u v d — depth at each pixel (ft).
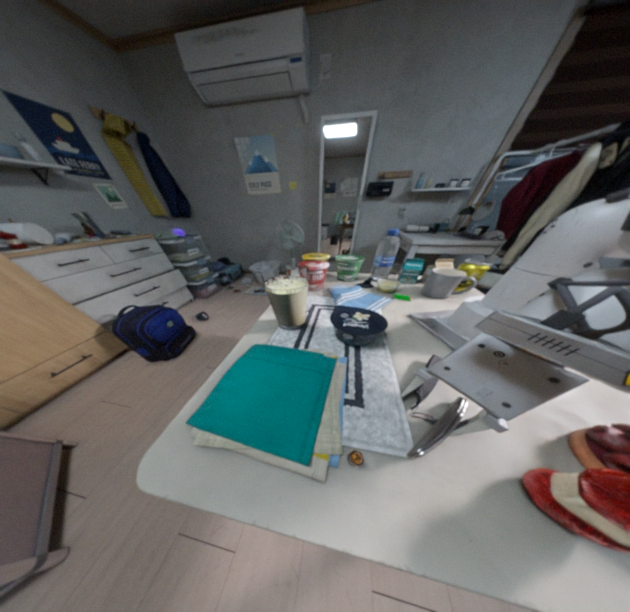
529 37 3.362
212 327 4.727
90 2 3.422
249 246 7.644
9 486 1.620
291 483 0.576
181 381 3.251
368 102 4.256
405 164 4.929
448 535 0.480
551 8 3.143
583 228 0.679
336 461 0.610
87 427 2.582
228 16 3.687
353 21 3.550
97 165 4.326
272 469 0.607
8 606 1.416
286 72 3.853
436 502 0.534
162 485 0.576
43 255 2.881
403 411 0.760
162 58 4.316
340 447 0.631
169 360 3.711
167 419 2.664
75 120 3.900
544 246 0.780
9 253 2.571
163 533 1.724
